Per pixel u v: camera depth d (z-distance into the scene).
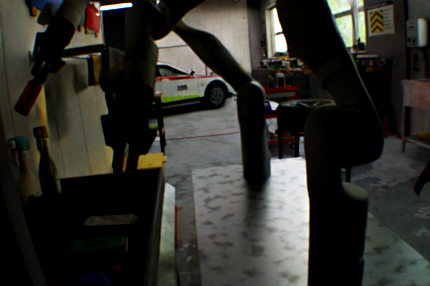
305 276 0.593
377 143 0.432
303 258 0.653
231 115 7.614
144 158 2.554
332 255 0.466
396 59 4.477
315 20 0.481
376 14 4.776
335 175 0.427
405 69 4.302
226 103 9.936
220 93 9.060
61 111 1.435
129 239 0.714
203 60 1.086
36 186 0.807
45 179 0.913
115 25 11.357
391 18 4.412
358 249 0.466
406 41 4.186
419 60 4.041
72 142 1.554
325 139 0.425
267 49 11.567
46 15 0.766
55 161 1.304
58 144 1.361
